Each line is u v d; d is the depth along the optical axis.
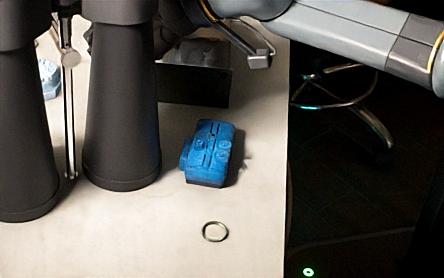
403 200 2.228
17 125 0.872
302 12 0.940
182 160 1.025
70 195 0.988
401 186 2.269
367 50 0.881
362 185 2.258
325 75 2.323
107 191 0.999
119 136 0.952
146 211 0.980
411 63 0.848
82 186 1.001
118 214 0.972
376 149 2.294
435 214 1.563
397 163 2.339
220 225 0.972
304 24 0.933
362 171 2.301
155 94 0.955
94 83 0.927
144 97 0.934
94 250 0.928
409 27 0.863
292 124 2.427
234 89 1.171
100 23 0.879
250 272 0.924
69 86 0.914
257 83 1.186
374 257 1.726
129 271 0.910
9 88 0.843
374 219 2.165
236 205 1.000
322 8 0.928
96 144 0.969
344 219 2.155
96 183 1.000
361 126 2.449
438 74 0.822
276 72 1.210
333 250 1.731
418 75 0.846
